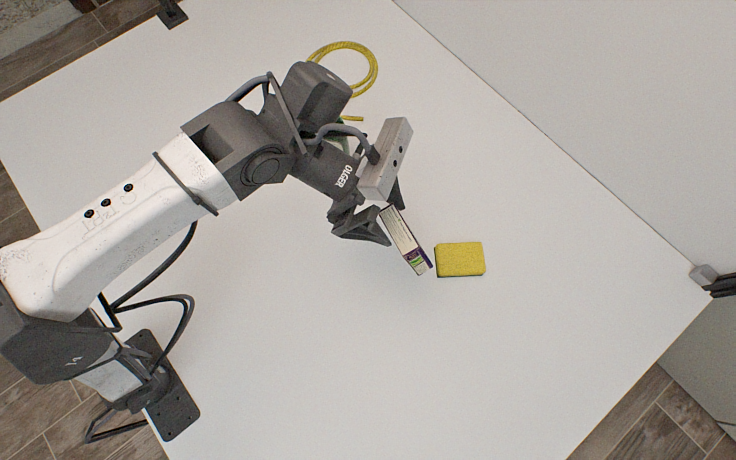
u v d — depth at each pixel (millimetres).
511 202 775
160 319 707
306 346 688
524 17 685
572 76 683
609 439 1265
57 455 1269
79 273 293
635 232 751
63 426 1297
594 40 609
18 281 280
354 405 655
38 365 309
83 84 886
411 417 648
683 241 715
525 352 680
